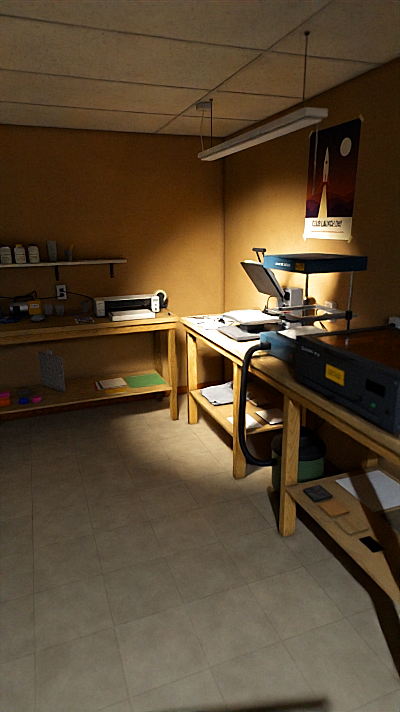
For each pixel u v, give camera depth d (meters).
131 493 2.760
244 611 1.917
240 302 3.923
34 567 2.183
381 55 2.059
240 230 3.769
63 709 1.554
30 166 3.412
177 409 4.000
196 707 1.550
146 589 2.038
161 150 3.712
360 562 1.772
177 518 2.519
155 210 3.819
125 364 4.082
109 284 3.844
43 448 3.340
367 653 1.732
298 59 2.076
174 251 3.969
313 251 2.842
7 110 2.908
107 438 3.477
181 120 3.220
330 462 2.920
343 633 1.814
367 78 2.272
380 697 1.578
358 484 2.284
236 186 3.750
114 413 3.938
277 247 3.243
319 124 2.656
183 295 4.105
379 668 1.676
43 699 1.588
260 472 2.968
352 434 1.696
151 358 4.155
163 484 2.849
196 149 3.809
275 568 2.148
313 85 2.469
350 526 1.963
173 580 2.086
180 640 1.791
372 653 1.732
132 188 3.708
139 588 2.044
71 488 2.825
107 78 2.294
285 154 3.020
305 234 2.901
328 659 1.709
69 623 1.877
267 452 3.225
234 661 1.704
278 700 1.569
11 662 1.721
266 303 3.487
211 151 2.631
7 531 2.443
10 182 3.393
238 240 3.826
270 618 1.882
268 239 3.351
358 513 2.063
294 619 1.877
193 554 2.245
